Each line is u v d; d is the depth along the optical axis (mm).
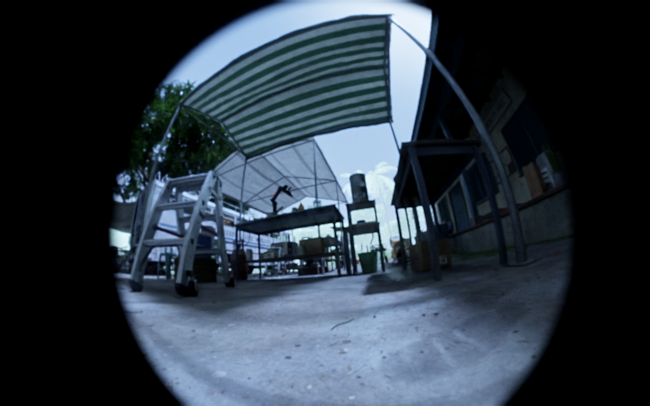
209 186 885
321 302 547
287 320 353
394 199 1464
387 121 2712
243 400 88
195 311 359
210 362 136
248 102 2093
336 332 271
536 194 1007
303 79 1915
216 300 567
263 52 1202
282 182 5891
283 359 176
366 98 2327
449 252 1118
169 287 847
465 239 2722
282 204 7146
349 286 911
